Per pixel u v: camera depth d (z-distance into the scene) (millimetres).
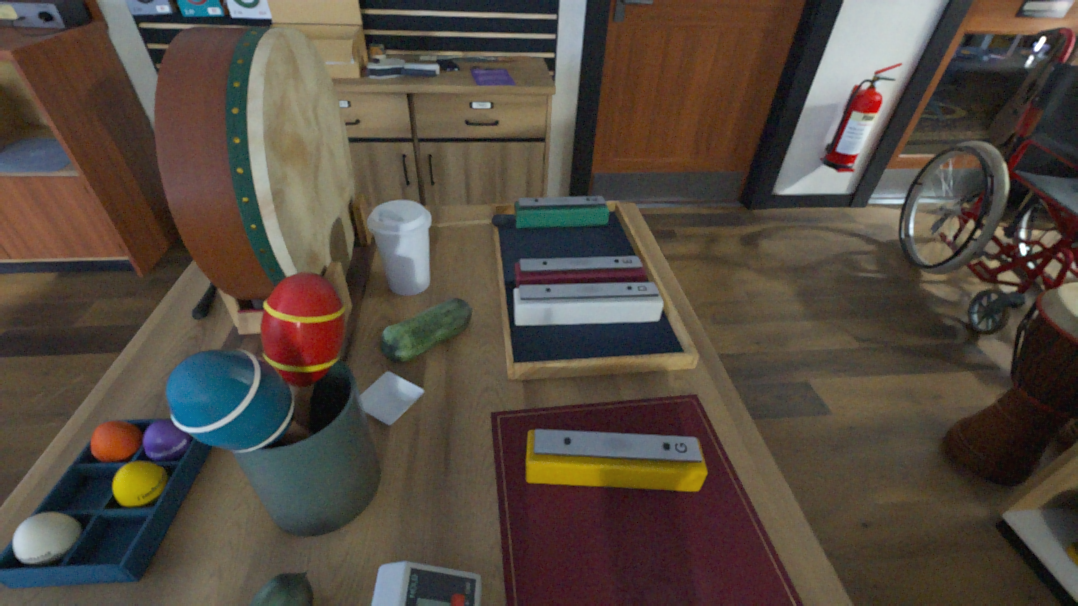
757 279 2344
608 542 508
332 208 755
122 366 671
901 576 1314
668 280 875
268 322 423
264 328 427
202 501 529
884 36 2373
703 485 562
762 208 2885
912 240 2538
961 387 1853
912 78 2500
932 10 2323
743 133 2683
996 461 1518
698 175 2812
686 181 2828
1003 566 1348
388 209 758
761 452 604
